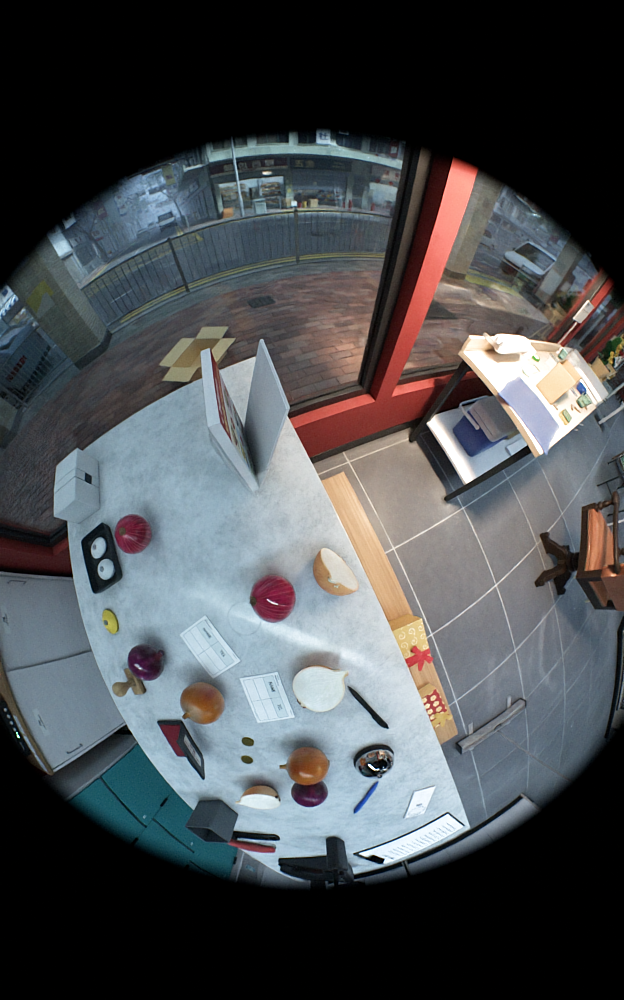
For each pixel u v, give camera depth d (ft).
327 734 0.991
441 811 0.632
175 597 1.215
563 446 5.057
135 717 0.952
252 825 0.664
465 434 3.676
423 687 1.781
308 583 1.247
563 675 3.067
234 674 1.101
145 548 1.178
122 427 1.552
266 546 1.300
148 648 1.004
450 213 0.612
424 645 1.664
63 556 2.940
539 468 4.775
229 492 1.384
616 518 1.800
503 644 3.618
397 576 4.128
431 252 1.065
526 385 2.242
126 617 1.165
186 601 1.211
